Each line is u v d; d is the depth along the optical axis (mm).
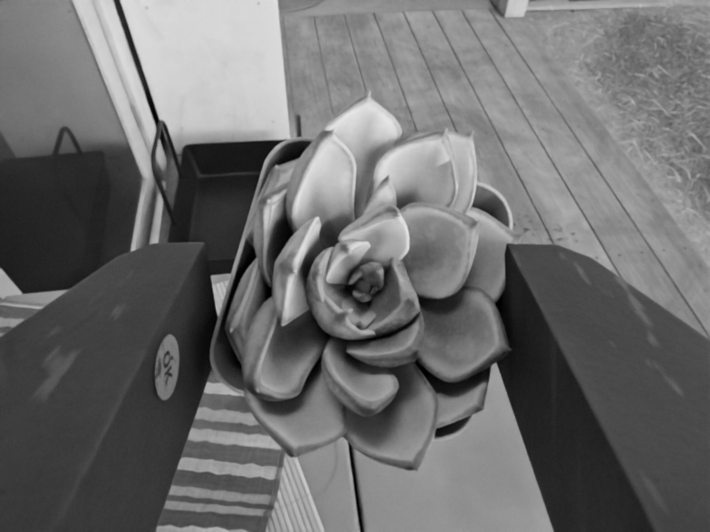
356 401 80
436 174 100
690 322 1313
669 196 1634
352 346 94
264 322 90
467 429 361
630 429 60
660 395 64
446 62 2091
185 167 1480
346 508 325
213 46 1400
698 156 1771
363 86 1966
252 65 1462
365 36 2206
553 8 2476
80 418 61
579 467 66
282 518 317
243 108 1569
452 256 97
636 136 1831
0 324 399
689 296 1367
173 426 81
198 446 342
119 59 1270
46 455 56
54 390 64
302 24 2256
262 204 90
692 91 2017
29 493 52
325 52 2109
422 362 100
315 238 97
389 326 92
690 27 2397
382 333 94
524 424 87
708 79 2103
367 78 1994
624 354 71
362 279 100
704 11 2505
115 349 71
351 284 100
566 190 1619
